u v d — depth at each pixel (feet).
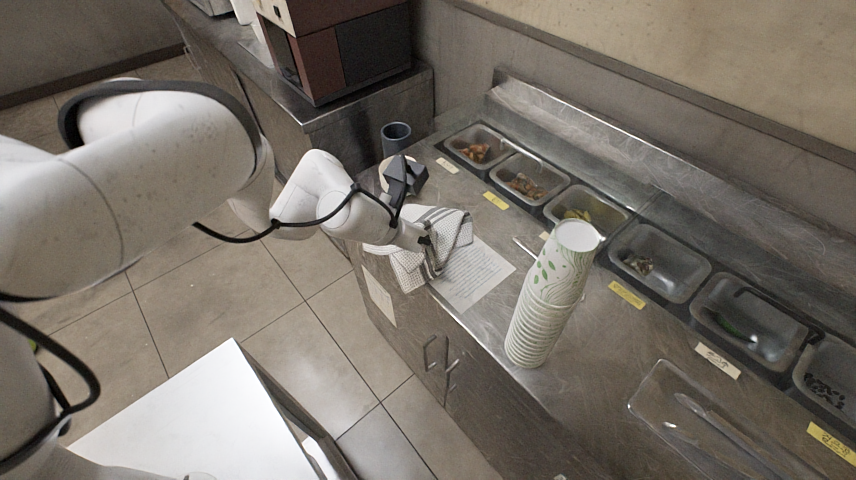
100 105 0.955
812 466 1.864
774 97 2.304
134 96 0.943
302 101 4.143
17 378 0.900
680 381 2.165
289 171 6.175
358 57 3.961
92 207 0.737
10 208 0.645
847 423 2.013
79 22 9.272
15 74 9.078
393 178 2.106
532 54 3.444
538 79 3.536
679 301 2.492
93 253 0.760
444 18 4.049
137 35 10.129
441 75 4.578
